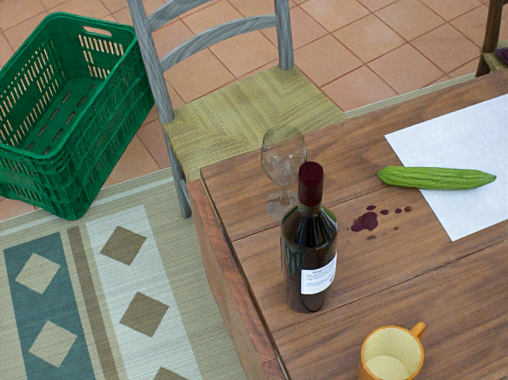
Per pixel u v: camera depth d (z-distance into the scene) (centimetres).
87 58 248.8
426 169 110.7
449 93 125.0
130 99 217.2
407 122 121.6
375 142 119.4
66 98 237.3
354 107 224.7
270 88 170.4
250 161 118.9
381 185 113.9
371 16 251.1
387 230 108.7
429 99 124.5
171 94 234.3
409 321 99.1
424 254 105.5
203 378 173.6
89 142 200.3
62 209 202.1
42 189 212.0
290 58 171.0
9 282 194.5
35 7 270.3
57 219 206.6
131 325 184.0
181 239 199.2
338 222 110.3
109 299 189.2
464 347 95.8
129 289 190.6
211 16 257.2
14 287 193.4
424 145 118.0
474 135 118.5
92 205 208.7
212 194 115.4
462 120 120.7
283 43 167.4
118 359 178.3
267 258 107.3
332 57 239.3
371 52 239.6
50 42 222.1
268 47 244.6
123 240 200.4
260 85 171.2
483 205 109.7
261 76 173.0
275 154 119.4
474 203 110.1
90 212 207.2
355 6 255.0
